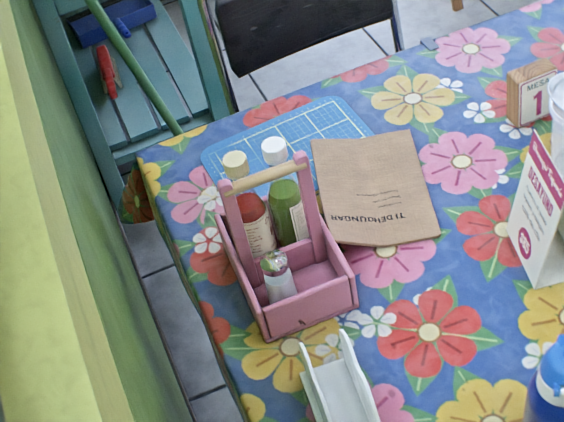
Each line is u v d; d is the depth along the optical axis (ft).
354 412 3.168
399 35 5.785
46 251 1.906
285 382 3.330
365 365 3.326
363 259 3.692
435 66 4.513
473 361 3.258
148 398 2.867
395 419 3.142
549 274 3.474
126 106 7.614
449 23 8.934
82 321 1.936
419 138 4.152
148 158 4.361
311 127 4.314
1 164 2.146
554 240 3.590
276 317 3.375
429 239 3.710
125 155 7.254
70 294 1.916
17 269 1.881
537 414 2.725
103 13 5.676
